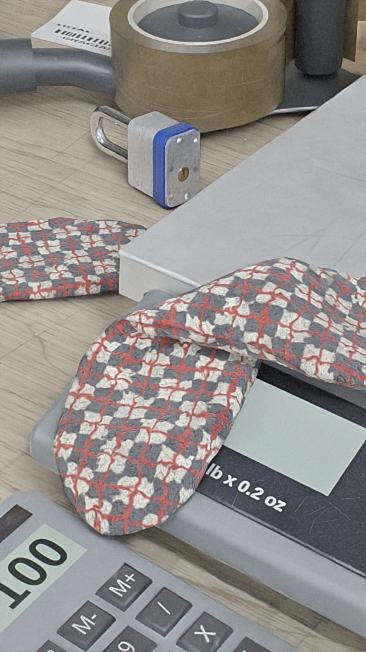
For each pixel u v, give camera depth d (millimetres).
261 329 477
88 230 651
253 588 477
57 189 698
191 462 465
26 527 469
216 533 459
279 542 452
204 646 432
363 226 570
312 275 503
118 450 472
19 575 451
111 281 618
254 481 467
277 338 474
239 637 440
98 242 643
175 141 666
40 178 707
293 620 466
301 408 484
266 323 477
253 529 457
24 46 743
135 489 463
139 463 467
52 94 789
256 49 721
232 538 457
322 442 474
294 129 639
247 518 460
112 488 465
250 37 726
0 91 747
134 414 481
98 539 468
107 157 730
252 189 590
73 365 577
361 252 553
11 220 671
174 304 490
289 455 472
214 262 540
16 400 555
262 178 599
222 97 729
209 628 438
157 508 460
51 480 517
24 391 560
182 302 490
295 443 475
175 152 669
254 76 730
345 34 802
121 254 543
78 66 752
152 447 469
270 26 737
